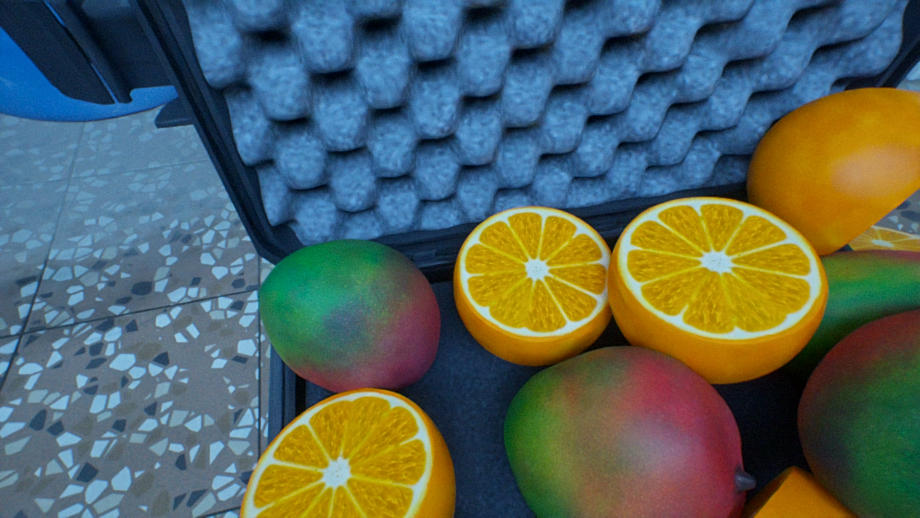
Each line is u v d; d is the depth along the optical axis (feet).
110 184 2.092
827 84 1.184
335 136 1.020
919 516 0.645
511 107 1.059
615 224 1.368
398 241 1.266
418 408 0.908
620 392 0.781
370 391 0.959
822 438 0.726
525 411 0.909
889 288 0.950
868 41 1.125
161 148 2.208
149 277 1.839
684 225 0.970
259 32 0.918
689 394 0.776
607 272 1.069
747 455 1.087
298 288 0.852
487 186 1.242
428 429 0.872
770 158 1.082
